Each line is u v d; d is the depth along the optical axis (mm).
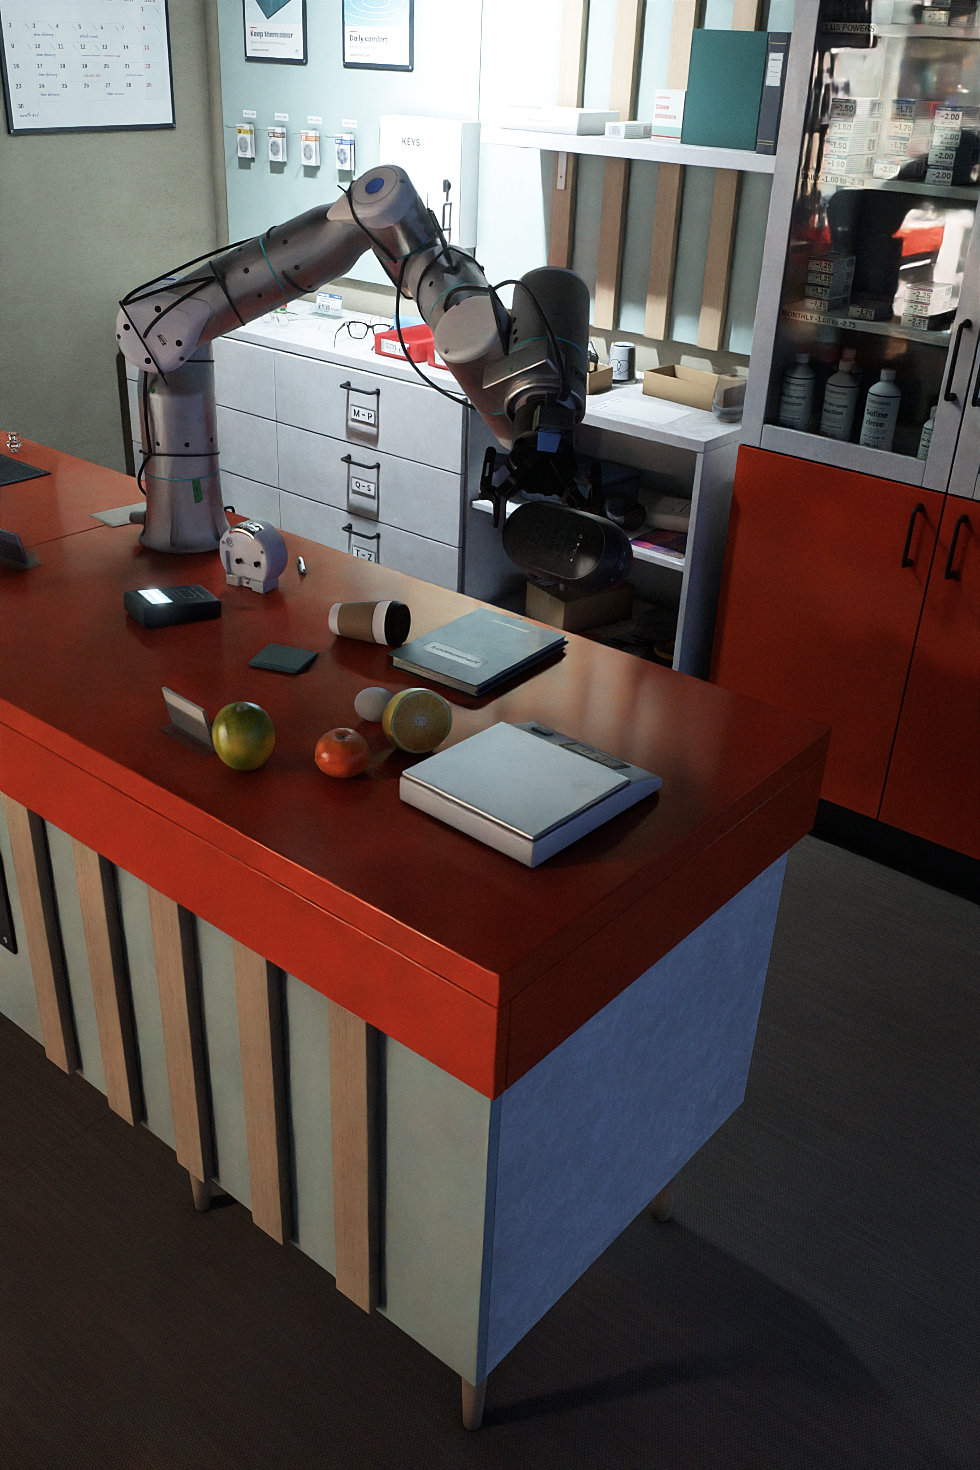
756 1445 1768
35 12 3582
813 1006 2586
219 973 1613
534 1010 1306
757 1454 1757
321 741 1523
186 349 1953
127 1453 1725
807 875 2991
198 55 4036
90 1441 1738
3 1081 2322
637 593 3696
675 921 1510
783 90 2707
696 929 1622
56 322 3970
